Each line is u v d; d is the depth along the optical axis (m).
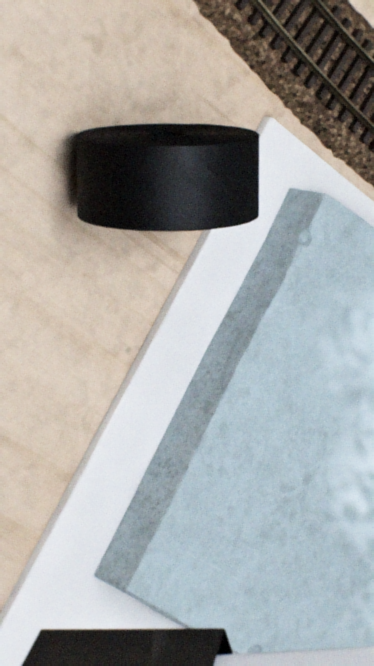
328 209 0.639
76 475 0.619
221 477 0.630
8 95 0.579
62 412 0.613
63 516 0.615
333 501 0.665
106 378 0.622
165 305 0.630
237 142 0.567
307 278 0.639
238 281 0.645
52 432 0.612
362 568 0.680
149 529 0.619
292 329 0.638
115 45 0.601
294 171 0.652
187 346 0.635
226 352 0.633
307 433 0.651
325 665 0.096
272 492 0.646
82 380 0.616
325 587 0.670
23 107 0.583
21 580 0.611
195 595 0.632
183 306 0.631
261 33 0.629
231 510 0.635
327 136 0.662
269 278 0.637
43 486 0.613
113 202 0.566
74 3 0.588
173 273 0.632
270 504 0.646
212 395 0.628
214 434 0.624
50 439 0.612
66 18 0.588
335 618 0.676
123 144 0.561
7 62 0.577
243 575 0.644
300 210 0.642
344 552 0.673
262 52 0.633
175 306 0.629
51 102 0.590
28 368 0.602
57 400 0.611
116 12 0.599
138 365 0.625
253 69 0.638
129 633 0.099
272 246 0.644
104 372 0.621
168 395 0.634
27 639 0.614
